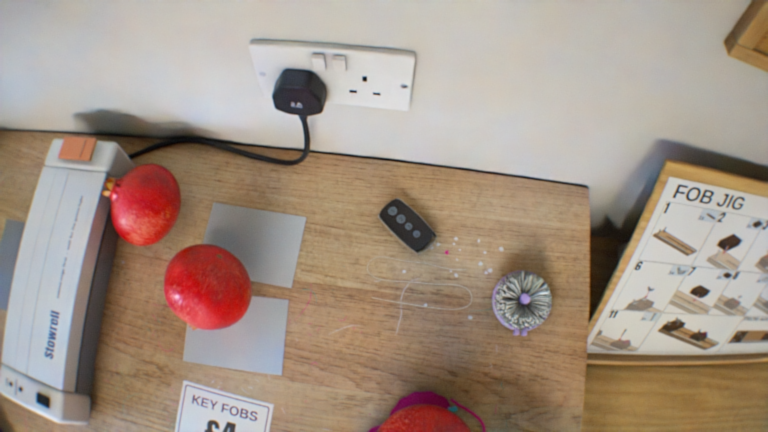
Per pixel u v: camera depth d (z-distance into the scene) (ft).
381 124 1.806
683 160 1.723
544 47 1.313
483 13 1.228
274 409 1.680
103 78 1.626
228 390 1.693
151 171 1.685
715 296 1.918
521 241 1.929
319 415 1.681
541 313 1.740
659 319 2.030
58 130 2.042
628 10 1.110
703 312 1.989
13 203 1.895
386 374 1.742
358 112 1.748
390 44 1.393
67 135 2.025
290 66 1.483
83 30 1.351
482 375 1.751
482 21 1.257
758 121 1.381
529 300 1.762
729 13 1.001
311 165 2.004
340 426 1.671
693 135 1.558
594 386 2.182
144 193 1.631
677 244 1.744
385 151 1.988
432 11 1.247
